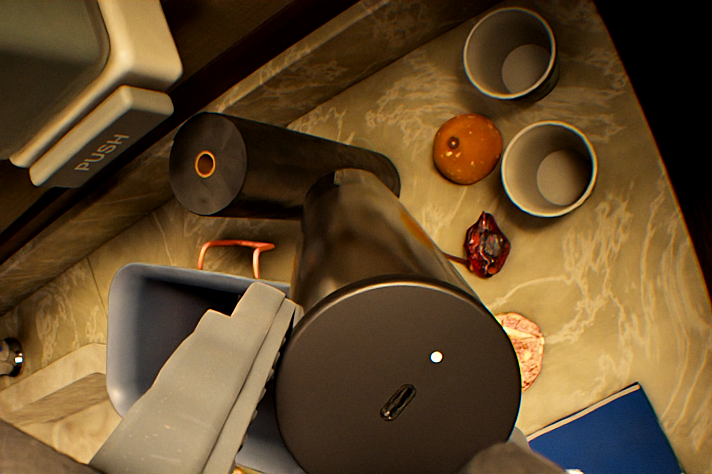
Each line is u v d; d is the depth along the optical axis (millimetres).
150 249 678
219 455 86
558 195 422
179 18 371
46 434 1079
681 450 409
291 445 139
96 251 730
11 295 790
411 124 480
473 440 132
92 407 1005
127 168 553
